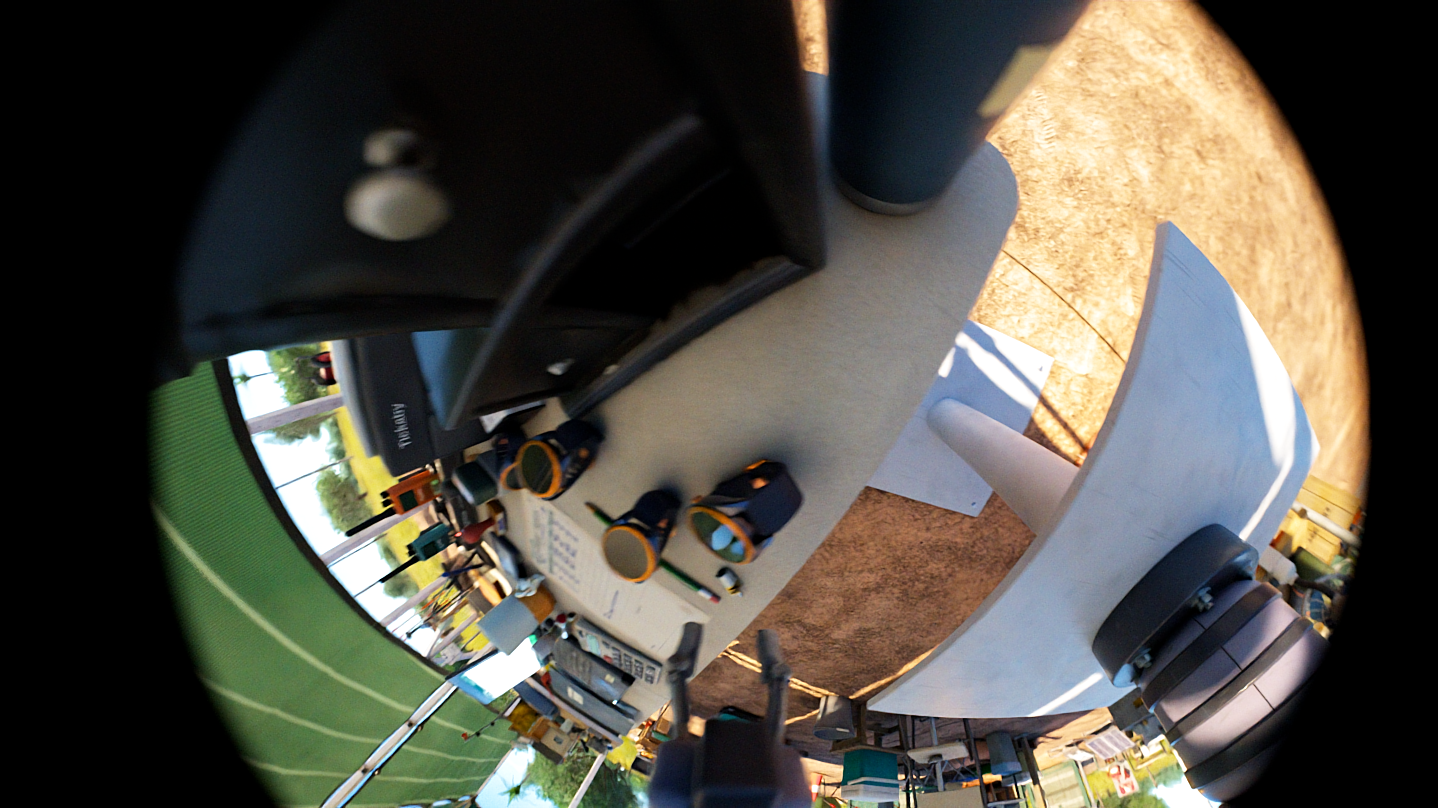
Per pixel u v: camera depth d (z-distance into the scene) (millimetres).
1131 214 366
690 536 232
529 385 136
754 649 1470
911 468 877
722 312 151
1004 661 170
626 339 163
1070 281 545
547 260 59
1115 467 102
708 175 116
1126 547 110
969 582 971
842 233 133
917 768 2009
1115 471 103
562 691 605
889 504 953
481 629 285
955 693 199
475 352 76
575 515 272
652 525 179
